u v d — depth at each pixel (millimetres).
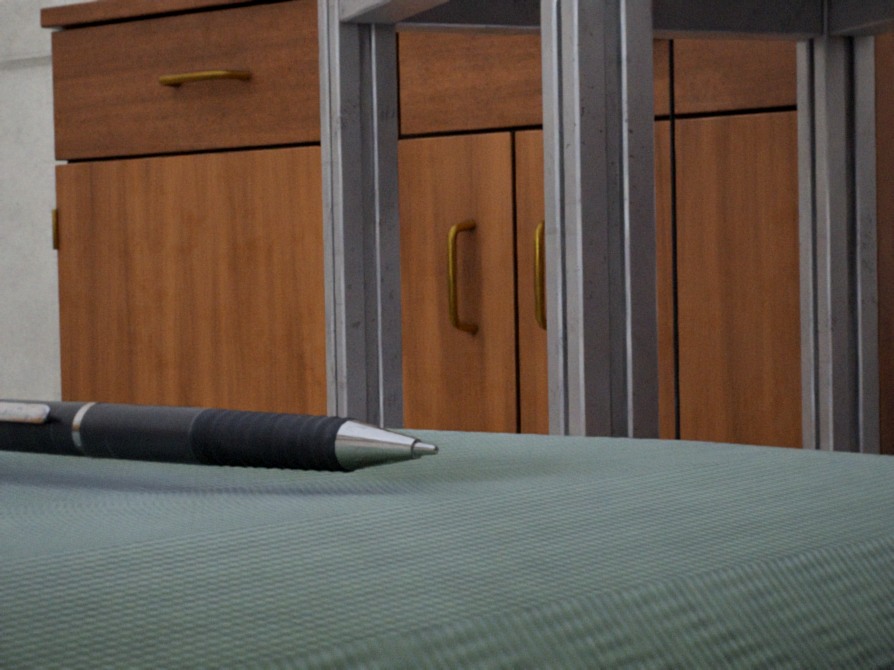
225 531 254
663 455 355
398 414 1255
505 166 1773
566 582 245
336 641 211
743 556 267
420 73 1825
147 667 196
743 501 303
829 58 1359
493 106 1778
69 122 2100
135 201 2047
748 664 248
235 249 1968
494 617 227
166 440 336
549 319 928
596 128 896
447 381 1819
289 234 1925
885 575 281
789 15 1350
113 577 228
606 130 898
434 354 1827
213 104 1978
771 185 1618
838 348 1366
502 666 222
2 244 2572
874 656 265
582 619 235
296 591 229
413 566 245
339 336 1248
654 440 382
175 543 246
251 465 326
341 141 1238
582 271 895
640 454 359
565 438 392
